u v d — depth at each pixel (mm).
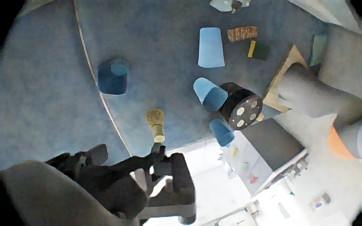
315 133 765
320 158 722
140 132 438
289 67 460
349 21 211
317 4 259
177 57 336
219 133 451
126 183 66
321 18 423
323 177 679
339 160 547
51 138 272
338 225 409
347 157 226
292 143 920
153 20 260
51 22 156
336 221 445
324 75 606
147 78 343
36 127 229
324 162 682
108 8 208
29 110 201
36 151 246
